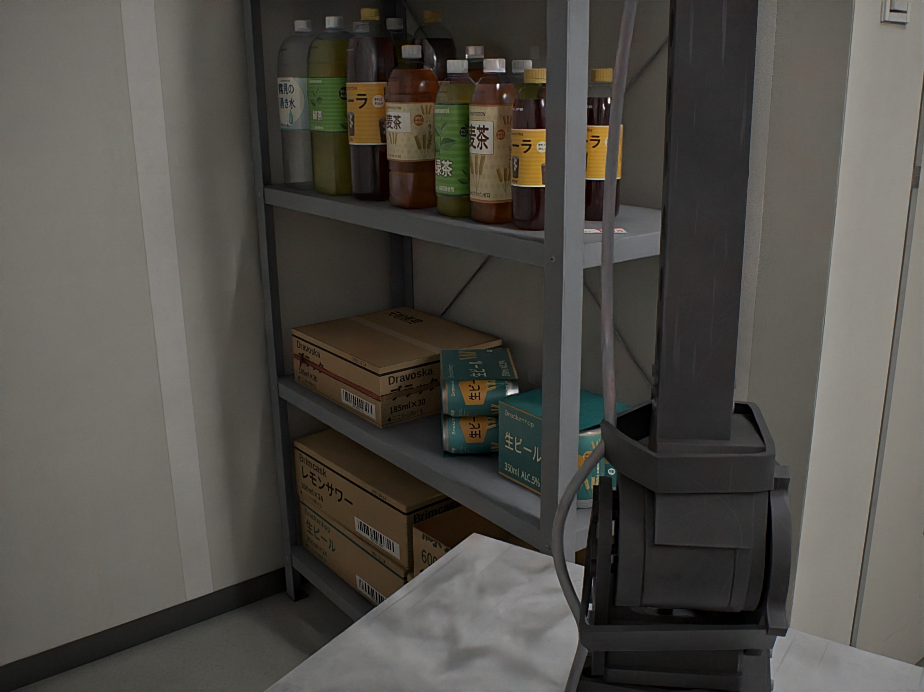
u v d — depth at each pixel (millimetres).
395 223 1385
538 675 556
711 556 387
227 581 1941
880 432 1389
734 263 373
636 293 1476
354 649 583
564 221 1082
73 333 1625
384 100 1462
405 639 593
